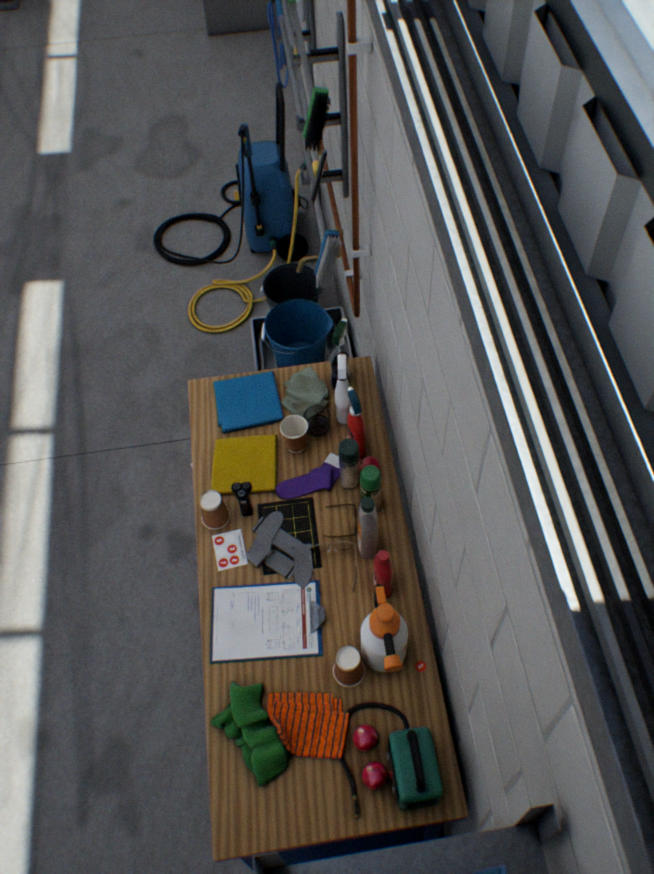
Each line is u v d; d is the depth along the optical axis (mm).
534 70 1077
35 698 3157
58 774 3001
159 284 4366
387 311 2469
